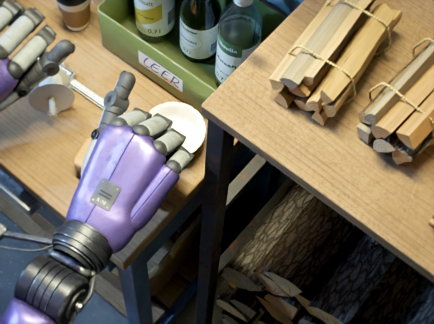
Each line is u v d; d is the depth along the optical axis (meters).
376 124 1.041
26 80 1.318
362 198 1.057
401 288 1.462
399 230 1.039
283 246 1.517
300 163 1.076
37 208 1.492
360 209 1.050
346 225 1.467
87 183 1.228
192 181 1.425
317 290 1.460
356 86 1.135
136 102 1.491
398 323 1.456
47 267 1.167
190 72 1.520
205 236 1.512
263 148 1.084
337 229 1.464
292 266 1.437
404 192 1.064
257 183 2.005
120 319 2.174
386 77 1.144
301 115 1.109
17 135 1.450
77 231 1.192
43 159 1.431
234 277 1.574
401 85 1.051
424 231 1.040
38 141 1.446
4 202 2.180
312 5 1.195
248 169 1.472
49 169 1.422
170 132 1.298
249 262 1.541
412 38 1.177
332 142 1.093
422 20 1.193
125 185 1.218
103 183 1.221
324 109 1.075
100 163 1.229
